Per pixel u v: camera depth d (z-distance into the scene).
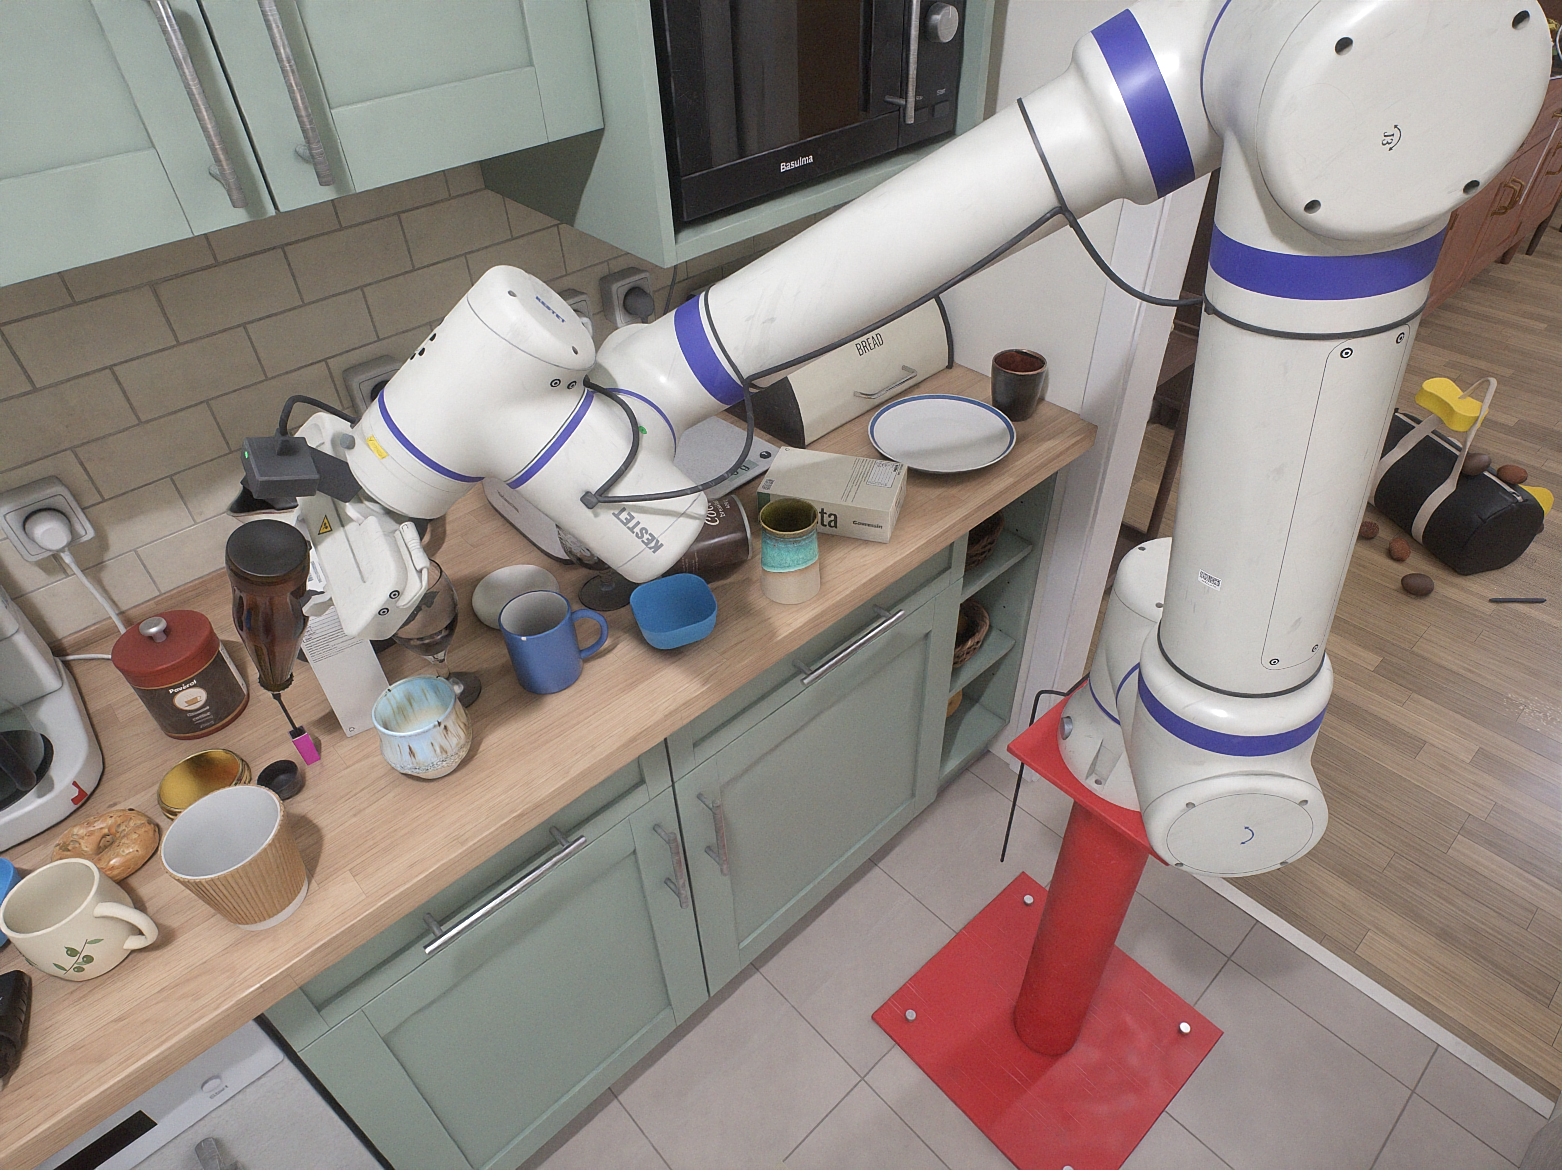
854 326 0.779
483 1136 1.342
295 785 1.003
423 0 0.841
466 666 1.154
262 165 0.810
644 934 1.387
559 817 1.119
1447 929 1.825
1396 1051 1.657
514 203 1.320
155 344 1.100
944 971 1.776
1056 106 0.672
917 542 1.312
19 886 0.837
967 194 0.701
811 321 0.772
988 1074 1.634
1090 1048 1.662
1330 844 1.973
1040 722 1.233
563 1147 1.579
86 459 1.107
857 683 1.460
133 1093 0.814
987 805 2.071
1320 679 0.807
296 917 0.905
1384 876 1.914
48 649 1.113
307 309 1.197
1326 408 0.611
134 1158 0.889
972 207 0.704
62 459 1.090
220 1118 0.948
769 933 1.673
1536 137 3.202
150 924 0.841
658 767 1.197
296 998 0.950
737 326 0.787
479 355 0.670
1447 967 1.768
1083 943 1.405
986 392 1.618
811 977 1.788
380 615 0.742
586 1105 1.499
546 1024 1.317
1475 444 3.081
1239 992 1.744
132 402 1.112
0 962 0.878
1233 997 1.737
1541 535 2.719
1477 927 1.826
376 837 0.971
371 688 1.052
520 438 0.703
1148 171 0.664
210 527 1.241
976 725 2.051
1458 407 2.512
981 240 0.718
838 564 1.281
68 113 0.713
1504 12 0.453
